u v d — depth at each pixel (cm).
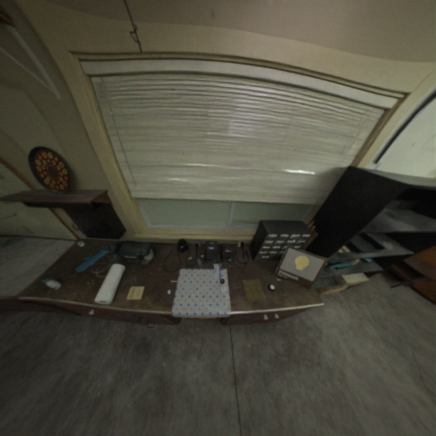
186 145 64.7
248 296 81.0
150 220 107.2
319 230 91.0
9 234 101.3
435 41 39.3
